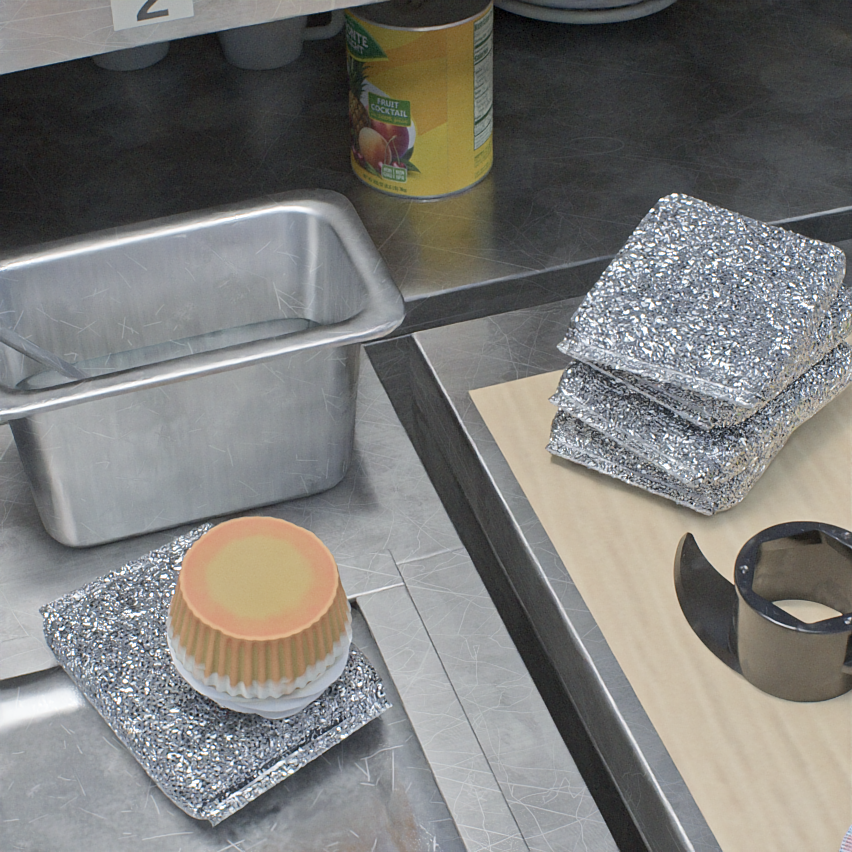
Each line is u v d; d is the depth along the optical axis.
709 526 0.775
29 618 0.739
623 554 0.763
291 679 0.638
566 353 0.787
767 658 0.692
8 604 0.745
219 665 0.634
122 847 0.646
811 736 0.687
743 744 0.685
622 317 0.758
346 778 0.670
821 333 0.784
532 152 0.997
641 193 0.966
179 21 0.759
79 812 0.658
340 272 0.766
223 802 0.646
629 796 0.701
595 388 0.788
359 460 0.810
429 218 0.950
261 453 0.759
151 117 1.032
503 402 0.838
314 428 0.759
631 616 0.737
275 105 1.039
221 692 0.646
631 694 0.706
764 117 1.025
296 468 0.772
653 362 0.748
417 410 0.894
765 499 0.787
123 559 0.765
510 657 0.722
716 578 0.745
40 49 0.745
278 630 0.628
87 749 0.681
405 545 0.770
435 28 0.899
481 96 0.943
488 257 0.924
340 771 0.673
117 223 0.952
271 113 1.032
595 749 0.733
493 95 1.044
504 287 0.913
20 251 0.761
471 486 0.828
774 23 1.110
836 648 0.681
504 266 0.918
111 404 0.713
